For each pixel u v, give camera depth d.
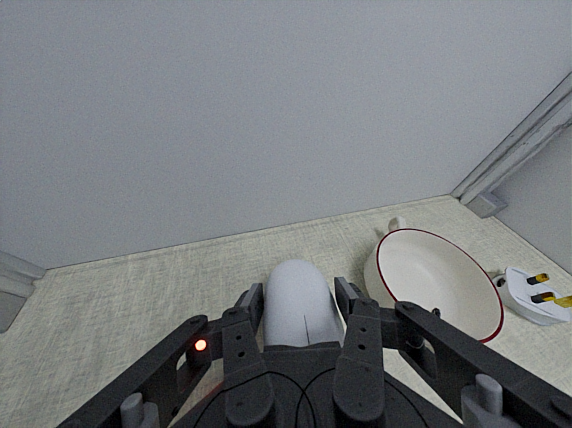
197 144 0.136
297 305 0.117
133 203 0.159
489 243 0.244
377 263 0.163
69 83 0.095
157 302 0.176
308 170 0.185
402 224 0.203
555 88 0.190
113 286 0.184
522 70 0.164
